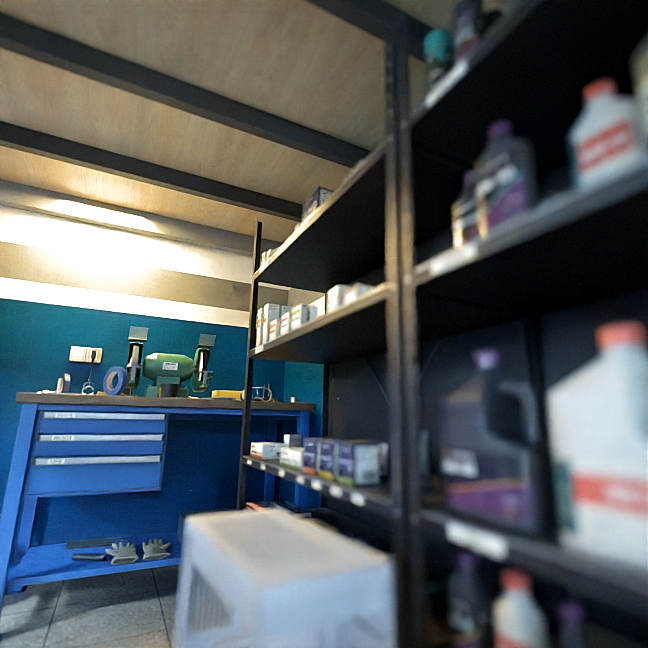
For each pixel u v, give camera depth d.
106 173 2.107
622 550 0.482
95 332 2.304
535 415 0.652
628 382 0.505
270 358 1.953
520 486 0.619
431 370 1.438
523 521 0.608
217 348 2.601
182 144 1.871
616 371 0.525
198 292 2.616
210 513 2.243
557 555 0.527
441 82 0.863
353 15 1.170
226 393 2.330
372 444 1.081
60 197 2.295
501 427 0.699
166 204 2.400
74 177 2.149
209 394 2.523
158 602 1.790
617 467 0.496
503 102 0.876
